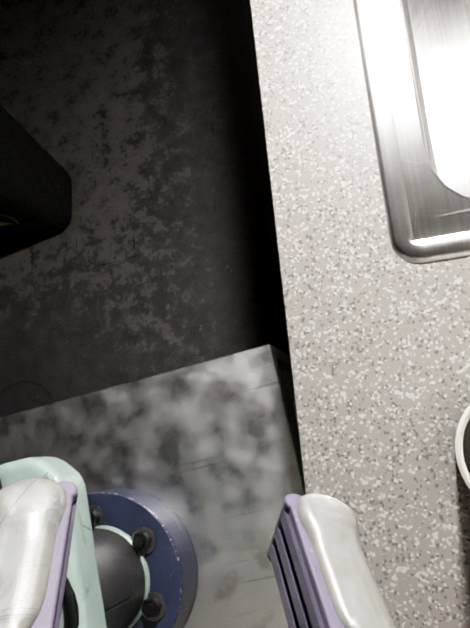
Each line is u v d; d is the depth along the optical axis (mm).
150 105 1669
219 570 629
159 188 1612
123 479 676
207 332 1498
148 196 1616
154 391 686
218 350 1482
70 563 481
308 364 494
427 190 493
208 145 1596
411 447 461
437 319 474
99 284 1606
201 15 1679
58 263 1653
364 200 508
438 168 669
